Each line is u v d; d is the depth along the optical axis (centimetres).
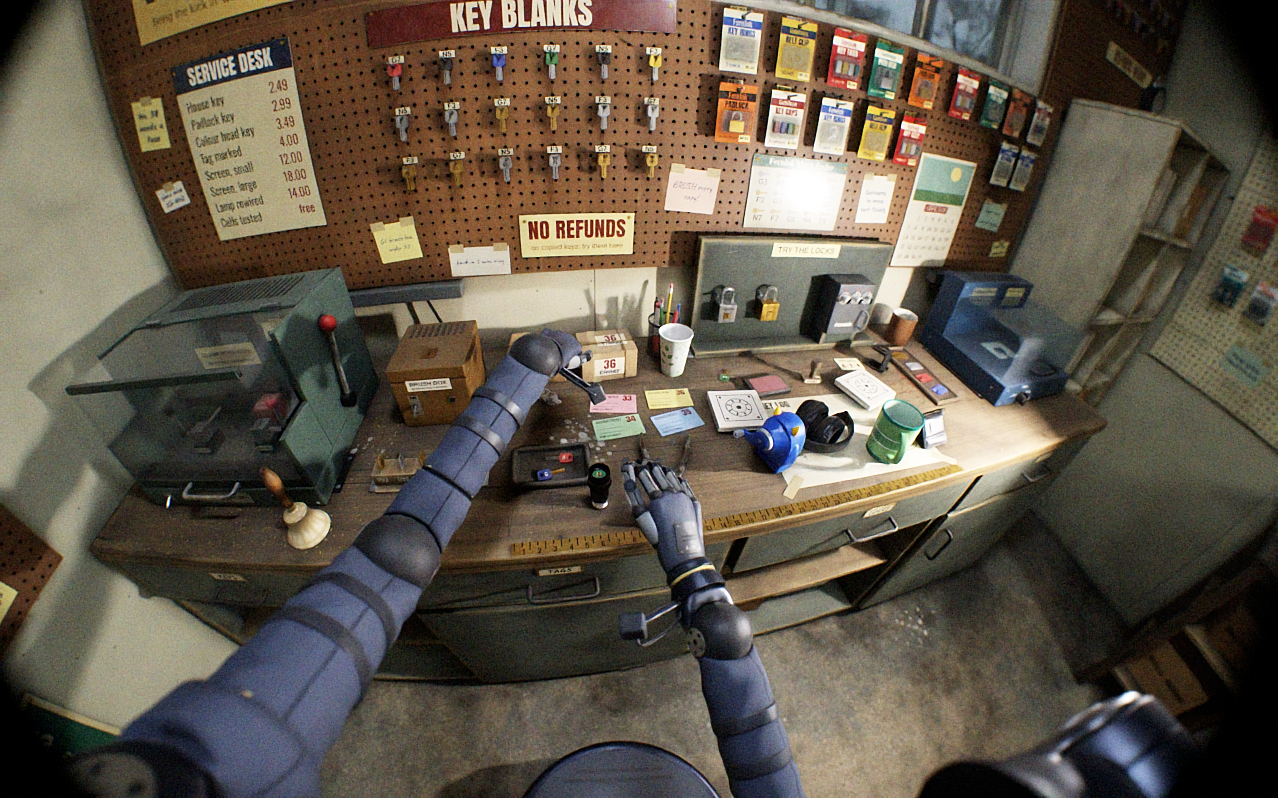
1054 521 148.4
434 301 96.5
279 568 53.5
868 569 116.3
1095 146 79.3
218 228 71.4
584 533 63.2
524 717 104.1
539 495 69.0
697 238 96.7
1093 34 69.7
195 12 45.7
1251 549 60.5
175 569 52.3
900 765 86.9
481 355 91.9
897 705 102.4
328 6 53.7
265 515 59.6
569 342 70.4
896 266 110.7
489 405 48.1
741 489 71.0
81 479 47.8
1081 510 134.8
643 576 70.9
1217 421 79.3
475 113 72.2
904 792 80.2
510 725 101.6
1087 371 112.5
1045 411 88.6
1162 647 70.3
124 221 59.6
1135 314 100.5
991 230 107.9
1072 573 130.2
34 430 39.0
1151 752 7.2
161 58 48.2
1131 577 106.7
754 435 71.3
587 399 90.4
